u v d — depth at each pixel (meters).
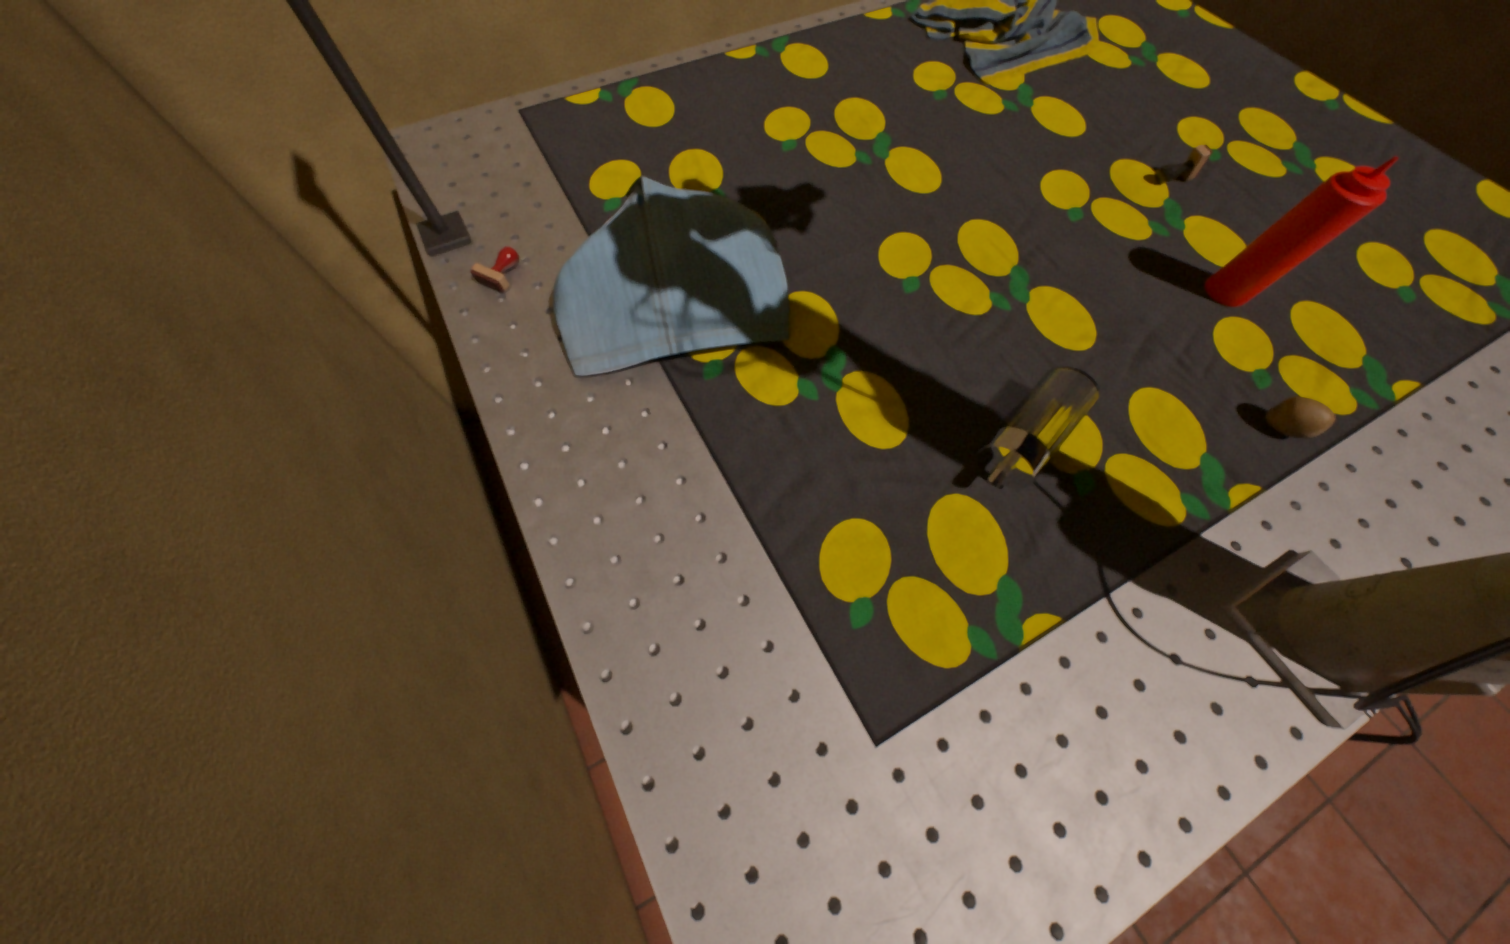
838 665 0.473
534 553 0.513
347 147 0.849
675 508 0.536
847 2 1.046
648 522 0.529
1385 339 0.649
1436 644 0.378
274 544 0.549
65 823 0.292
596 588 0.499
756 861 0.410
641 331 0.581
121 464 0.424
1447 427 0.596
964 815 0.426
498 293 0.655
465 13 0.780
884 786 0.434
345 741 0.520
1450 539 0.537
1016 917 0.398
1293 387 0.615
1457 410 0.606
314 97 0.777
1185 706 0.464
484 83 0.865
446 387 1.401
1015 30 0.901
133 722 0.348
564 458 0.558
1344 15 1.838
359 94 0.522
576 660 0.471
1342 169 0.790
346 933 0.426
